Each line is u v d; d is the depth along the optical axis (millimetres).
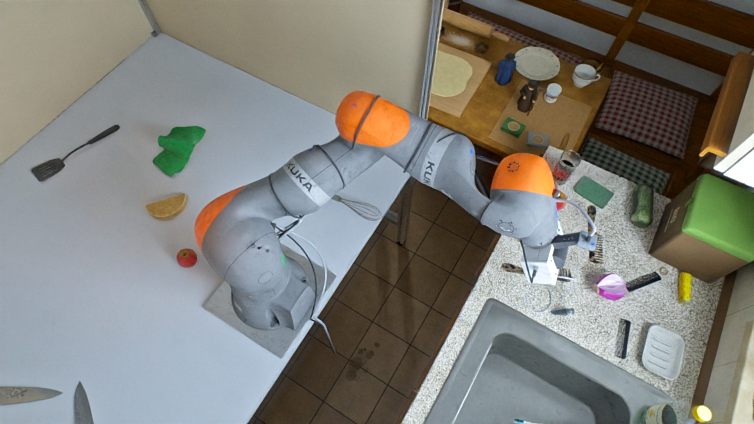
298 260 1489
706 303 1248
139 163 1687
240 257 1035
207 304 1421
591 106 1797
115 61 1906
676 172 1969
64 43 1689
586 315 1233
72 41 1712
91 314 1420
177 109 1808
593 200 1392
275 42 1629
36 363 1351
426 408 1126
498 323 1222
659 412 1033
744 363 1031
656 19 2059
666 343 1188
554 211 979
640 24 2076
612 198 1405
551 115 1772
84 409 1289
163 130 1759
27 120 1699
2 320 1412
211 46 1885
